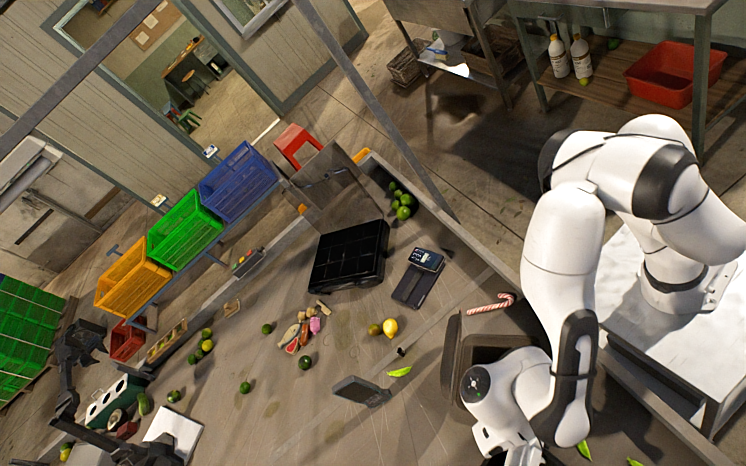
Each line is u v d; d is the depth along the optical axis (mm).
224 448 1498
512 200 2283
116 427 1879
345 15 4618
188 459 1562
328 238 1817
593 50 2227
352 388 1116
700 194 657
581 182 562
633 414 883
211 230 3374
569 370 573
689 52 1744
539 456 793
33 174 879
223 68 7971
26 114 816
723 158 1763
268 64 4557
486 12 2275
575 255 541
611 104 1950
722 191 1690
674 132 568
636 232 835
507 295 1196
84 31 6964
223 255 3809
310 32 4560
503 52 2528
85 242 6391
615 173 526
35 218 5906
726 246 673
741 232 668
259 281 1983
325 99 4519
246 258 1937
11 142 830
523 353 713
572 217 528
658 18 1901
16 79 3708
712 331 909
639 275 1053
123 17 798
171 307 3809
